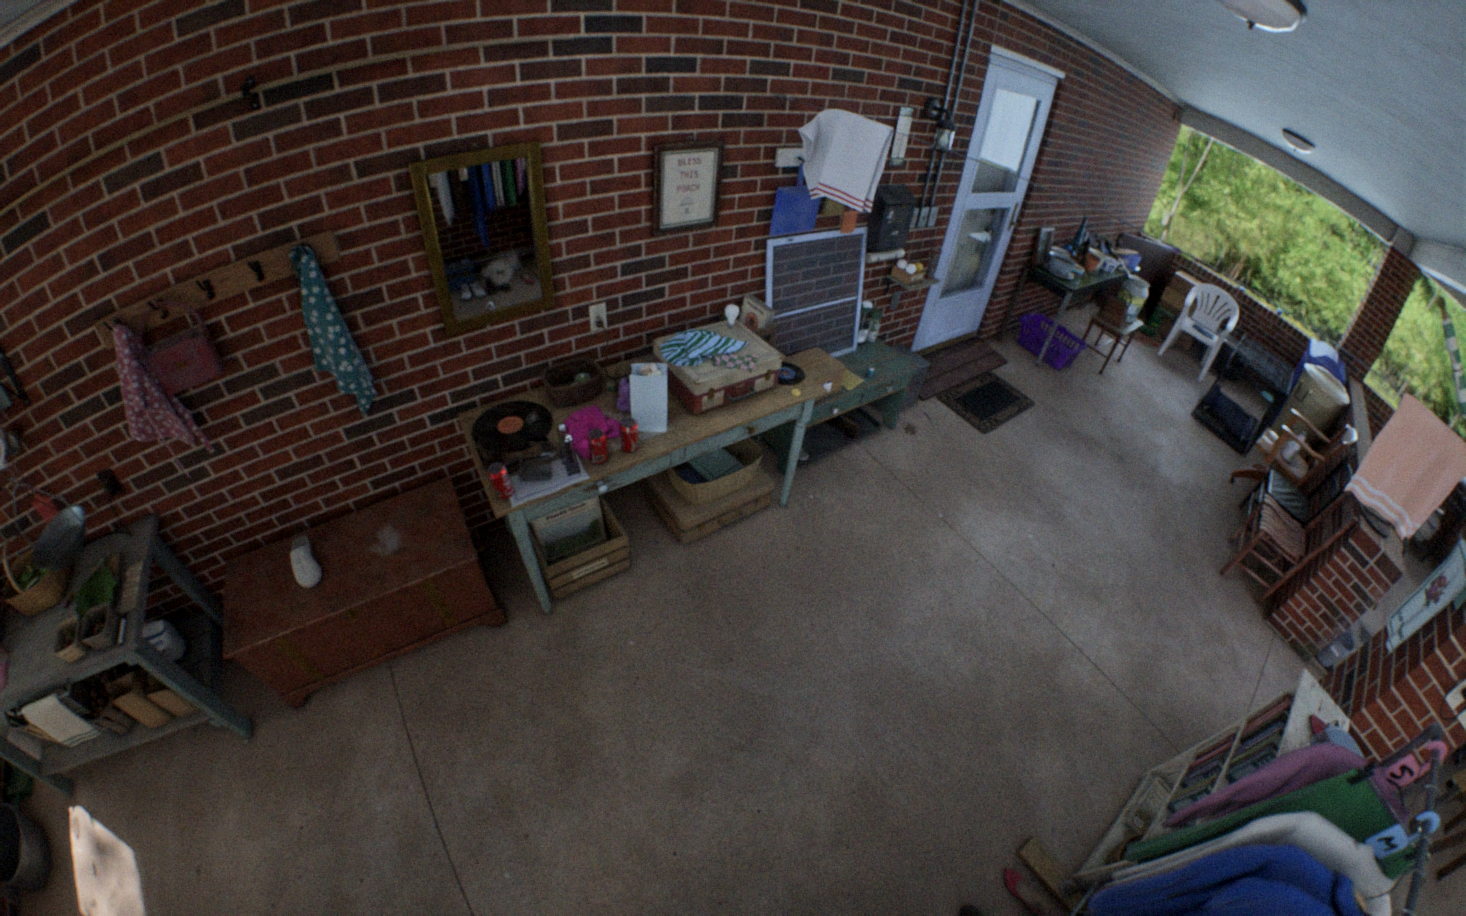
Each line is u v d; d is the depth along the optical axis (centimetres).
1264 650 200.4
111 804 111.6
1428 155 57.0
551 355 206.5
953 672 204.3
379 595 161.1
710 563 242.0
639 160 173.9
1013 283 385.1
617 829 155.8
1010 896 135.8
